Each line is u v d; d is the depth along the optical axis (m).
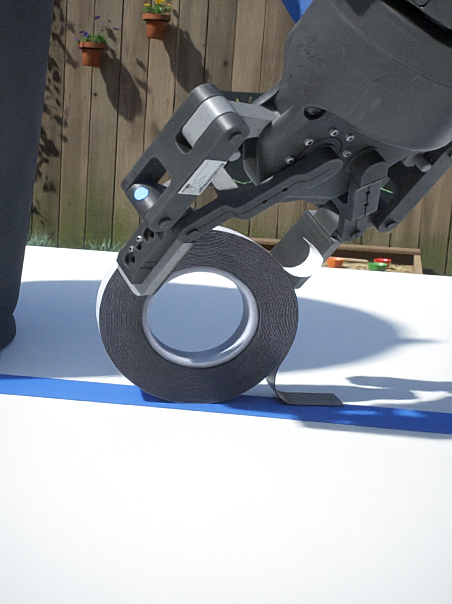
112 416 0.493
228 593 0.323
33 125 0.592
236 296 0.815
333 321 0.740
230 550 0.354
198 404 0.519
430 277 0.961
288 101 0.438
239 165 6.264
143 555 0.346
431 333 0.718
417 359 0.640
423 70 0.412
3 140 0.560
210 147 0.422
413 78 0.414
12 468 0.419
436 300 0.845
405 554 0.359
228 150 0.428
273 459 0.446
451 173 6.132
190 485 0.411
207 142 0.423
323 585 0.333
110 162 6.369
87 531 0.363
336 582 0.335
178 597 0.319
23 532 0.360
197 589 0.325
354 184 0.484
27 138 0.585
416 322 0.753
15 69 0.557
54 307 0.735
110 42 6.257
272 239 6.239
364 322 0.742
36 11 0.568
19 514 0.374
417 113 0.424
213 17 6.161
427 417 0.519
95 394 0.526
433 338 0.702
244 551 0.354
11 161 0.571
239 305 0.779
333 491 0.413
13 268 0.601
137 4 6.203
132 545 0.354
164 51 6.226
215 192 6.319
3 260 0.585
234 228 6.339
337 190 0.491
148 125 6.306
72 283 0.832
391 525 0.383
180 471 0.425
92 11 6.242
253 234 6.330
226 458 0.444
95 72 6.296
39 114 0.603
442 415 0.524
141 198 0.448
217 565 0.342
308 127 0.442
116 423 0.483
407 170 0.519
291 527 0.376
